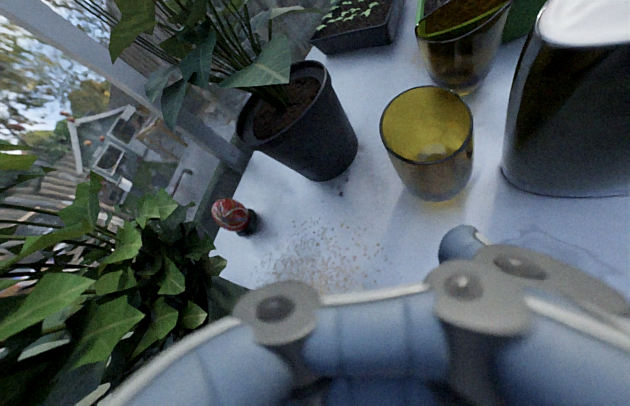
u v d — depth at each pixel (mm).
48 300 74
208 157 729
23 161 97
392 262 202
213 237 648
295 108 228
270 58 127
